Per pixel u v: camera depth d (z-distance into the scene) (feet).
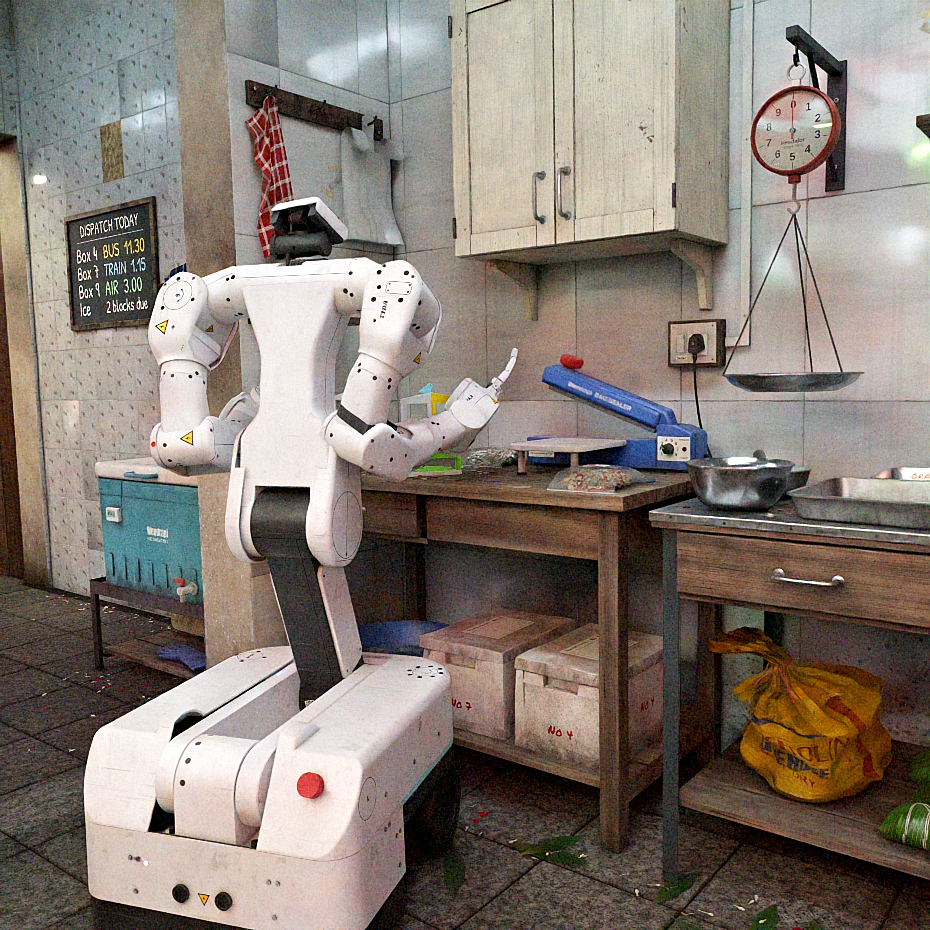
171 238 11.354
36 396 13.766
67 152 12.672
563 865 5.857
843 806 5.487
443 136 8.552
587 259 7.691
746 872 5.724
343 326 5.654
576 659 6.475
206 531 8.179
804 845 6.032
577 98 6.595
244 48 7.529
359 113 8.529
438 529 6.710
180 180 11.131
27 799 6.942
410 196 8.872
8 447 14.594
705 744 7.219
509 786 6.987
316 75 8.164
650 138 6.273
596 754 6.203
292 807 4.628
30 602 13.194
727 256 6.960
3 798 6.968
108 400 12.623
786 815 5.390
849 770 5.504
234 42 7.447
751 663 7.149
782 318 6.745
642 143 6.313
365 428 5.178
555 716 6.393
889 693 6.522
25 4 13.007
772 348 6.812
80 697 9.167
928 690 6.358
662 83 6.161
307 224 5.621
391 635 8.588
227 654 8.156
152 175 11.479
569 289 7.856
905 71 6.084
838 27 6.316
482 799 6.783
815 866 5.778
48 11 12.645
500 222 7.118
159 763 4.849
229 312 5.710
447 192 8.585
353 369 5.242
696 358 6.963
